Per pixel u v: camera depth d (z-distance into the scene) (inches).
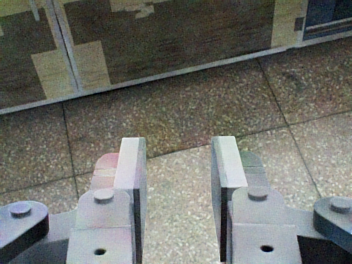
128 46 61.87
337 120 65.47
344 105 66.65
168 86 69.77
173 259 56.77
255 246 4.41
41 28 57.20
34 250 5.20
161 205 60.34
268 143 64.15
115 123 66.93
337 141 63.81
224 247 6.08
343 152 62.93
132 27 59.95
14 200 61.66
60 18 56.78
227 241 5.96
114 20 58.66
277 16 63.80
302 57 71.32
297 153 63.18
